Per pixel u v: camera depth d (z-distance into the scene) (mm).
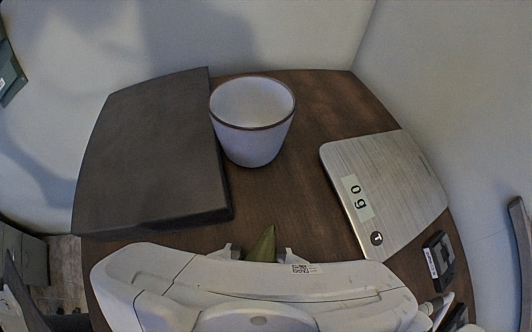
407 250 177
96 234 115
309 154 242
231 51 294
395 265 166
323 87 336
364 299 73
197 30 234
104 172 142
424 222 180
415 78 239
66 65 142
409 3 169
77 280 552
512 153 85
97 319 85
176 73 243
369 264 109
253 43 292
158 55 243
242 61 321
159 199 138
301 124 270
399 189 205
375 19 264
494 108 105
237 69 334
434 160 243
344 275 97
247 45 293
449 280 133
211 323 50
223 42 272
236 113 219
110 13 131
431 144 244
